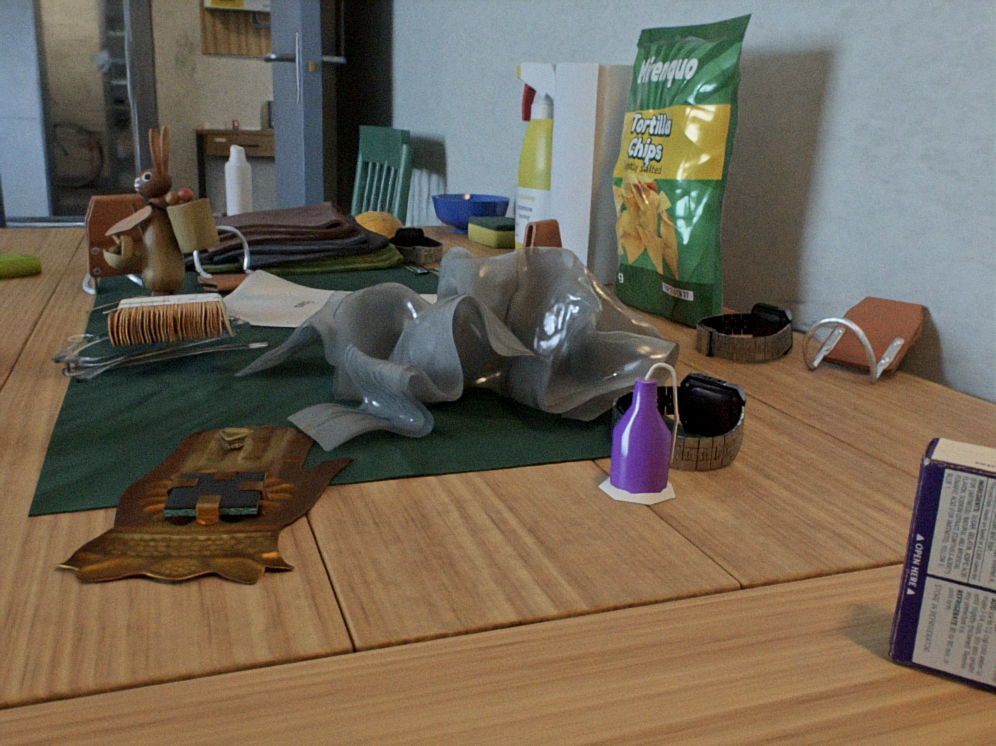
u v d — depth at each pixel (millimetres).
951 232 662
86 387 571
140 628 314
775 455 499
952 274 663
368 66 2435
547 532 397
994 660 292
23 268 918
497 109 1530
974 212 642
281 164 2669
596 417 548
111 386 575
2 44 6109
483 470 463
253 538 375
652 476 431
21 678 285
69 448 470
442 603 337
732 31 743
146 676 288
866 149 736
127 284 897
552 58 1306
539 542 388
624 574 363
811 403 595
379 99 2338
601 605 340
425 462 467
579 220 968
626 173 838
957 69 648
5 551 364
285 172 2560
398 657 303
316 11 2031
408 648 308
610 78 931
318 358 655
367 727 268
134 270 855
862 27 732
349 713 274
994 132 623
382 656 303
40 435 491
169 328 584
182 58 4455
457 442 498
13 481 431
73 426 502
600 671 299
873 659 312
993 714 285
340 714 273
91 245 822
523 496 434
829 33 769
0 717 267
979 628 292
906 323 677
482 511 416
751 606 342
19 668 290
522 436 510
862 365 664
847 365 674
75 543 373
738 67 736
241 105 4600
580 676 296
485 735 267
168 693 280
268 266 982
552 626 324
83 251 1092
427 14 1885
